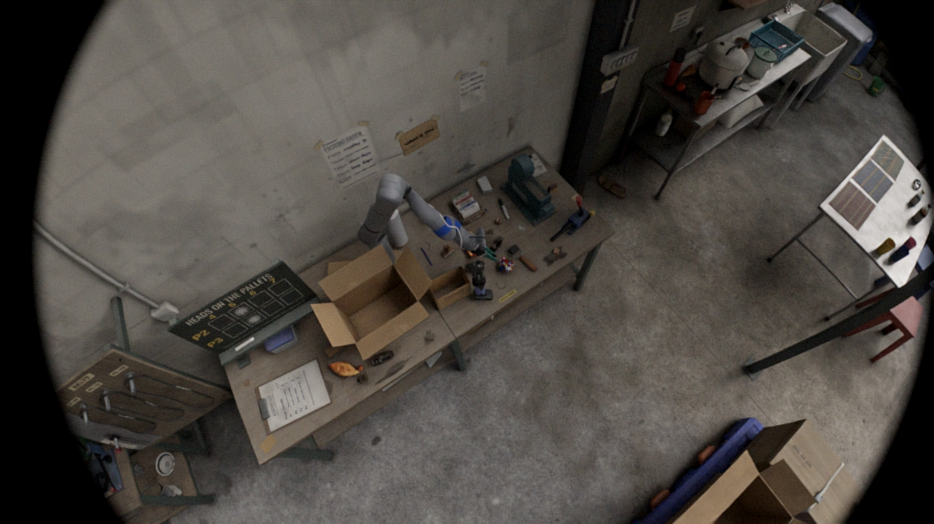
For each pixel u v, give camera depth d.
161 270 1.454
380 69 1.414
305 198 1.657
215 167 1.300
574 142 2.515
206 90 1.098
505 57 1.726
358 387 1.701
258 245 1.688
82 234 1.133
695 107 2.394
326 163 1.588
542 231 2.059
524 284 1.916
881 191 2.198
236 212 1.491
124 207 1.180
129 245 1.287
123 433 1.538
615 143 3.056
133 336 1.591
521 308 2.467
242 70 1.123
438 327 1.824
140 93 0.980
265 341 1.726
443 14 1.390
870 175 2.262
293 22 1.111
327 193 1.711
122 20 0.815
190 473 2.069
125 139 1.038
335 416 1.643
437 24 1.408
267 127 1.315
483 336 2.388
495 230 2.070
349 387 1.702
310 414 1.646
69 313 1.283
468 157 2.108
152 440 1.726
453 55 1.557
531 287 1.908
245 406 1.664
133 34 0.861
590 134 2.391
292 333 1.746
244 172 1.387
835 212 2.131
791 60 2.691
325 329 1.532
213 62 1.053
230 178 1.368
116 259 1.288
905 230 2.057
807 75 2.897
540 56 1.849
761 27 2.727
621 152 3.153
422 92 1.607
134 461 2.060
